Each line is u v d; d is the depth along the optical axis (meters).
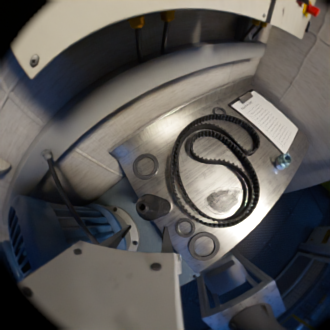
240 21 0.187
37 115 0.112
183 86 0.341
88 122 0.188
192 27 0.181
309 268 0.519
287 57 0.297
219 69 0.358
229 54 0.258
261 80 0.497
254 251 0.937
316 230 0.835
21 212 0.062
